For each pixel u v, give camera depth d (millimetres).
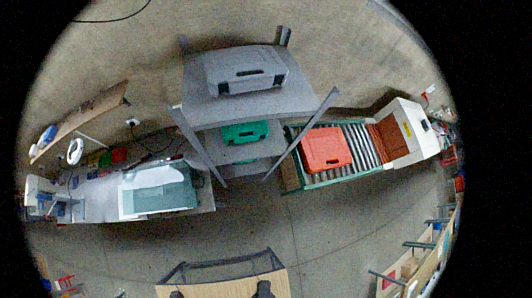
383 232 1569
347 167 1011
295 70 486
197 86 460
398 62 503
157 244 1587
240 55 422
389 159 1037
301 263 1531
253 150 846
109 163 996
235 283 910
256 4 349
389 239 1528
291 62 500
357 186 1765
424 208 1603
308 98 447
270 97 444
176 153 1036
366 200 1710
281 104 437
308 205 1713
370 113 1317
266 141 861
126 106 735
